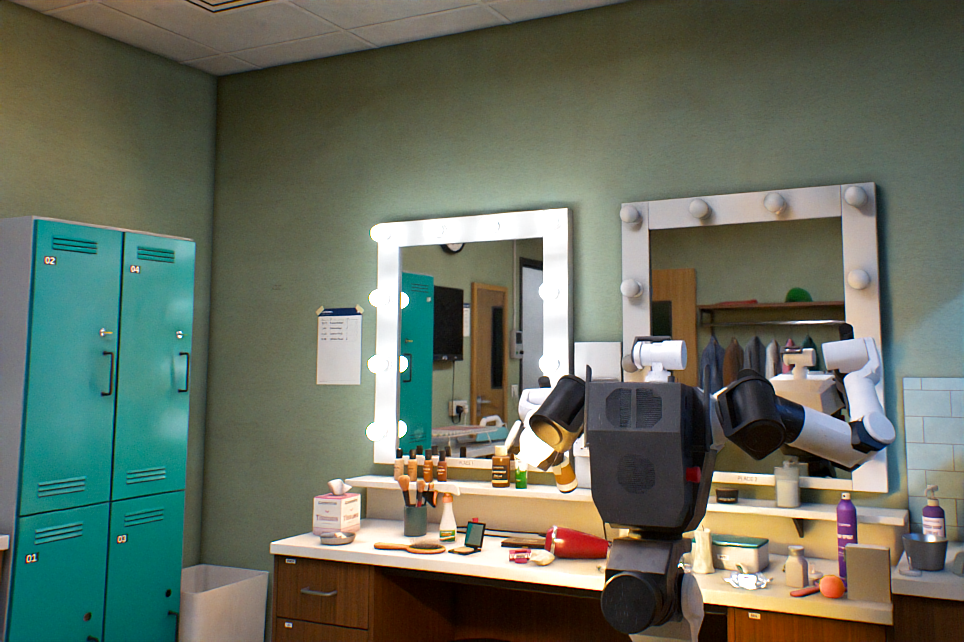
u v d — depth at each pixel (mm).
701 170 2988
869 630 2184
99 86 3465
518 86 3323
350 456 3502
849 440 1965
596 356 3060
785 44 2904
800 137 2857
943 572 2182
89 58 3433
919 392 2634
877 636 2175
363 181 3595
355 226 3592
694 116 3016
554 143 3237
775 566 2598
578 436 2091
